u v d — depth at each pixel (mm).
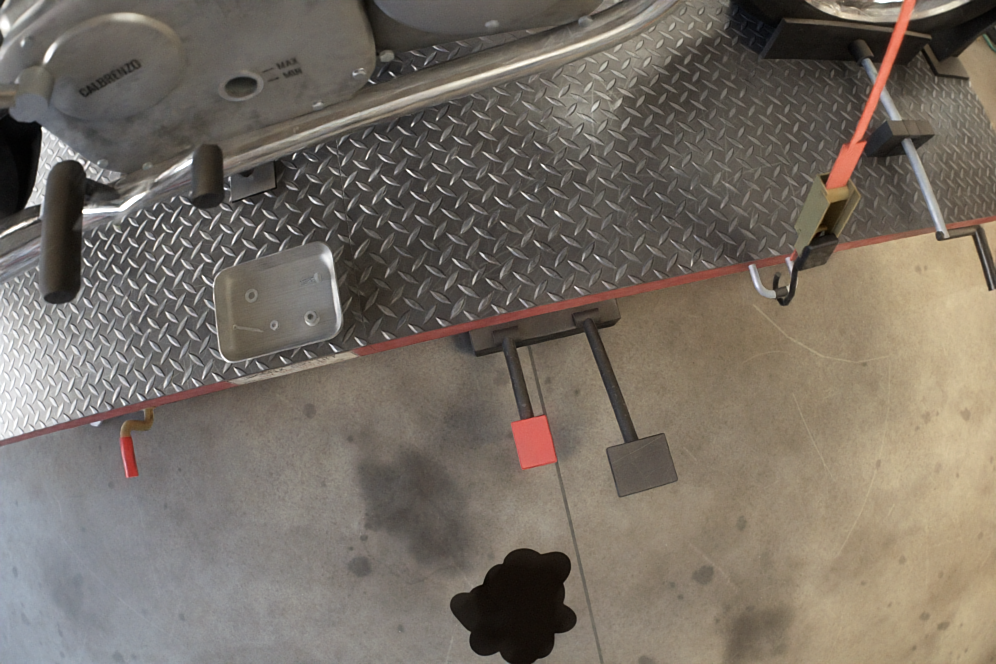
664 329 1101
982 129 669
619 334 1099
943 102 673
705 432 1072
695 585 1027
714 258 625
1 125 381
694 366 1090
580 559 1036
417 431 1071
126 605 1004
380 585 1027
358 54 369
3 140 402
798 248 521
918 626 996
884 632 998
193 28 279
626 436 845
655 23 431
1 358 605
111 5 223
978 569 1011
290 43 332
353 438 1069
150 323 613
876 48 631
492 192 635
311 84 388
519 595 1026
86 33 229
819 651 997
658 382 1086
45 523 1026
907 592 1011
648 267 622
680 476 1059
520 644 1010
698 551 1037
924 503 1043
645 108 653
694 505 1051
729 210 634
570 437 1071
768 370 1089
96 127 327
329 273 618
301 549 1036
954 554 1021
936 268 1127
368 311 614
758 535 1041
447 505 1051
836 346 1097
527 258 623
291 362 606
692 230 629
